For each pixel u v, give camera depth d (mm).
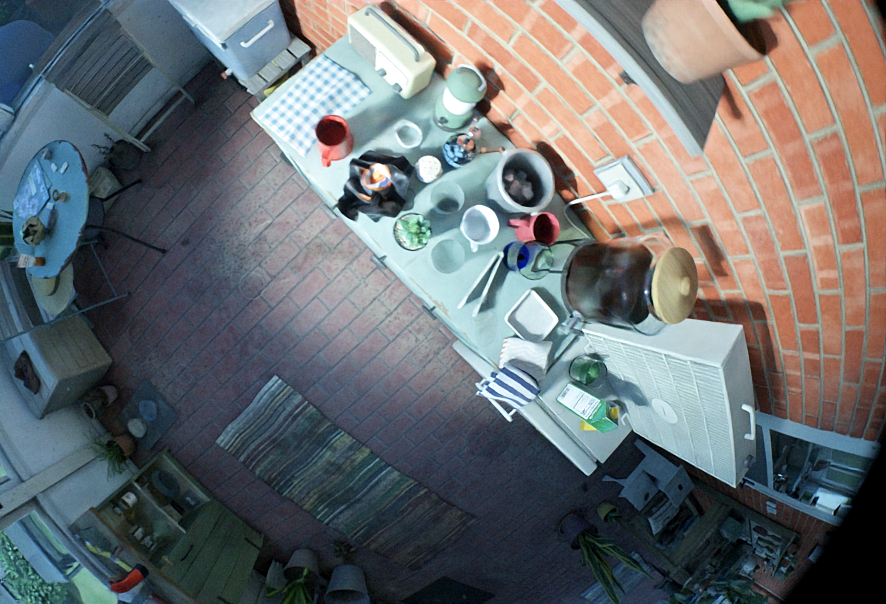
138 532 1057
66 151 1026
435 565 1494
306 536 1525
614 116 511
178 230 1710
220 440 1581
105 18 980
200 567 967
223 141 1760
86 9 879
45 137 1165
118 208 1722
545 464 1575
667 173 478
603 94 498
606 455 795
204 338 1652
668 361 496
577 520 1431
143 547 1000
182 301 1672
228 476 1567
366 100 882
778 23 125
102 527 775
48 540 619
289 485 1560
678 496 1050
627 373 694
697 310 597
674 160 447
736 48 149
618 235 750
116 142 1615
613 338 681
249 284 1683
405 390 1631
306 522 1538
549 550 1487
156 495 1418
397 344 1657
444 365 1645
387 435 1606
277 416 1608
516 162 796
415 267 839
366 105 881
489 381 800
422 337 1660
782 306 310
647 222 614
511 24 551
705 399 403
